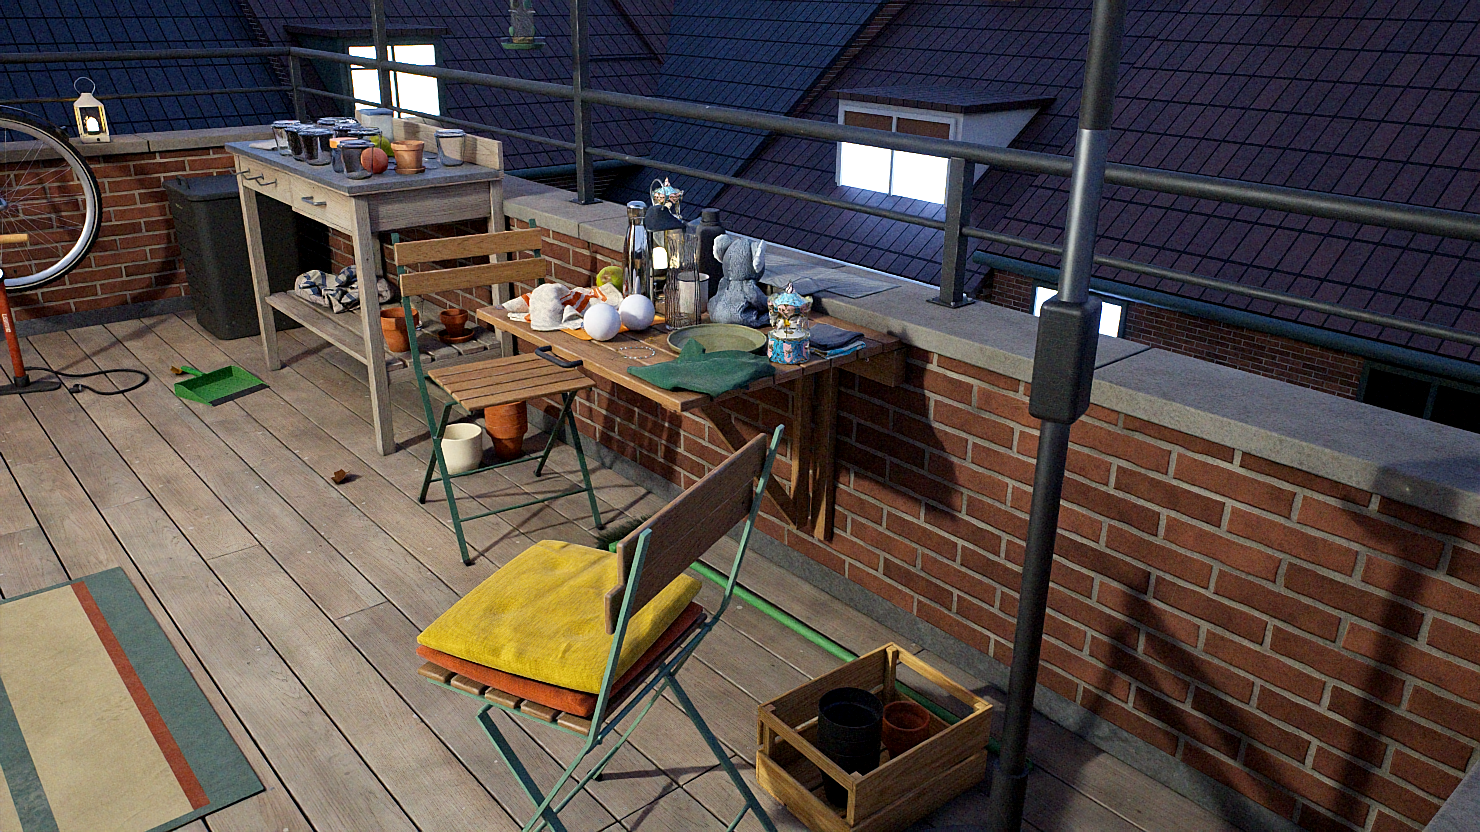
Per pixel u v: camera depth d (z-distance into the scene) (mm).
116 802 2030
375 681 2400
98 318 4797
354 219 3252
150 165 4762
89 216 4361
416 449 3583
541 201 3538
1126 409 1972
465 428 3459
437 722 2270
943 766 2014
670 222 2653
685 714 2320
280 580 2795
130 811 2009
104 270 4760
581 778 2118
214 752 2165
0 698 2316
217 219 4433
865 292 2540
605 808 2051
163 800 2037
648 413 3225
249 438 3649
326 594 2734
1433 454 1702
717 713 2312
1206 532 1935
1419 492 1627
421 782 2100
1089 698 2219
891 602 2606
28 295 4598
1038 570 1487
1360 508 1722
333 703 2325
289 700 2332
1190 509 1949
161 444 3591
